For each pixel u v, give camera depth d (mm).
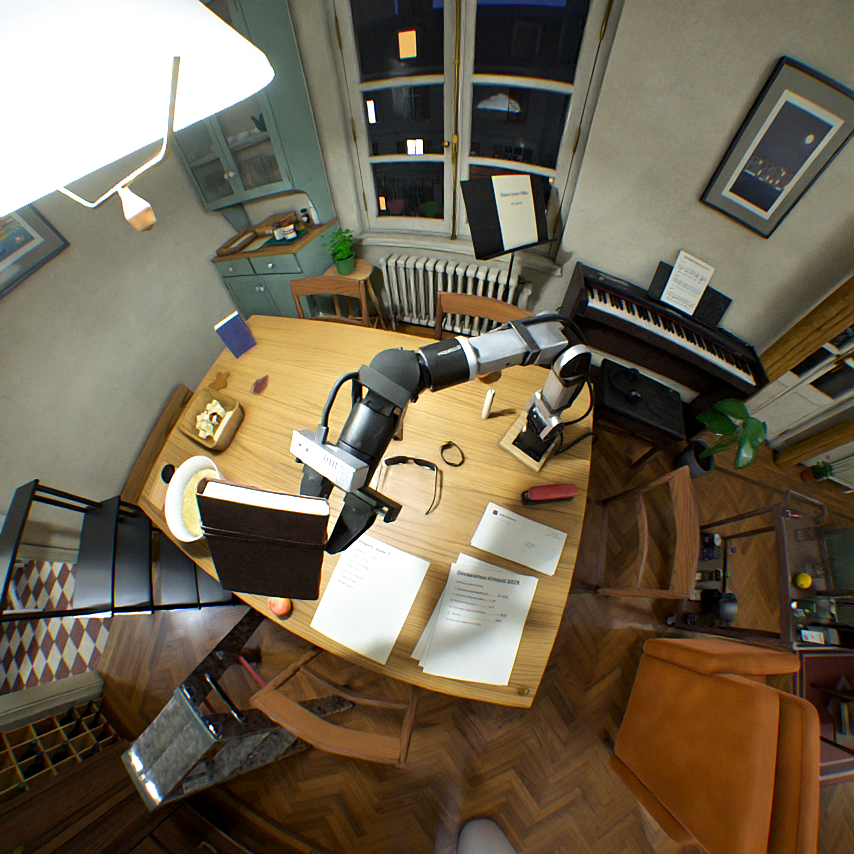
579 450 753
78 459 741
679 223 754
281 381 883
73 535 706
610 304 1103
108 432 909
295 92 588
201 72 105
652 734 531
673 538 1261
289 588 320
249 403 846
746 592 1001
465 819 586
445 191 1124
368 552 639
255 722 472
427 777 721
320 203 1141
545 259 1286
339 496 704
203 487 236
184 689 395
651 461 1503
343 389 857
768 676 696
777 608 890
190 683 428
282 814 543
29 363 459
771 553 1082
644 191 722
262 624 1099
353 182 1132
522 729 845
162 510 653
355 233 1434
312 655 635
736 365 961
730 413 959
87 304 639
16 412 437
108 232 601
